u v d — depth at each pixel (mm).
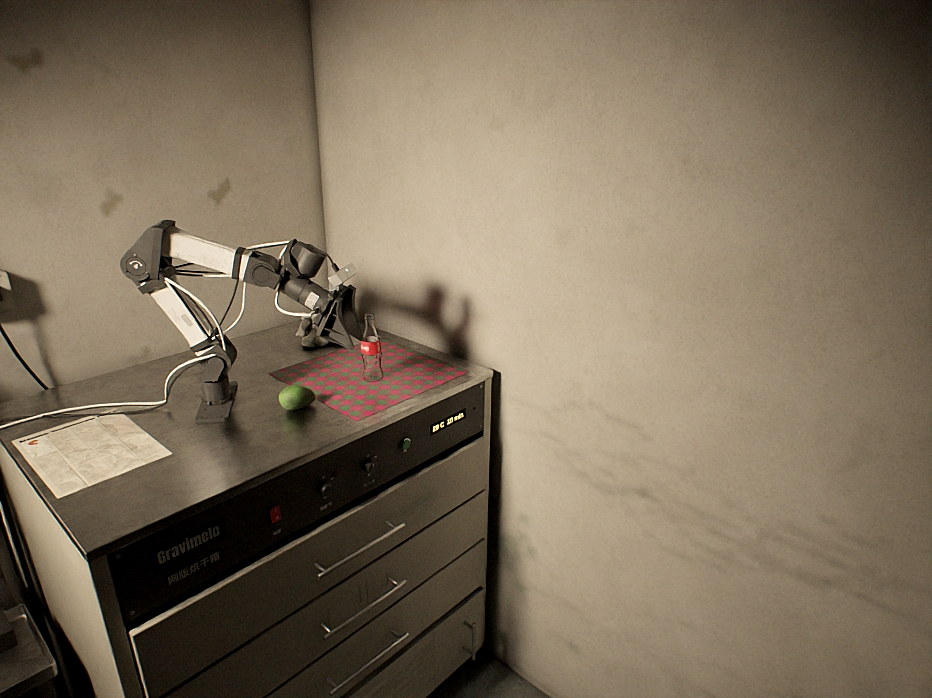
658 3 1143
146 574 1052
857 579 1170
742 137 1106
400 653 1645
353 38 1722
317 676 1414
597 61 1255
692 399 1309
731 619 1383
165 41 1552
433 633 1728
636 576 1537
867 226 1011
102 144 1506
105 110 1492
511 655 1969
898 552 1108
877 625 1166
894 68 932
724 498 1317
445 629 1769
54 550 1177
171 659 1110
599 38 1239
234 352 1425
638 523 1490
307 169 1947
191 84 1625
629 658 1625
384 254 1876
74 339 1570
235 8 1658
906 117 938
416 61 1586
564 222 1410
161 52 1551
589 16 1241
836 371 1101
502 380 1676
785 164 1070
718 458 1303
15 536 1580
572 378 1512
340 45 1766
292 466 1223
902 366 1029
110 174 1537
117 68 1488
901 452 1063
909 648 1136
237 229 1824
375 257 1909
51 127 1419
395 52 1628
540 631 1842
